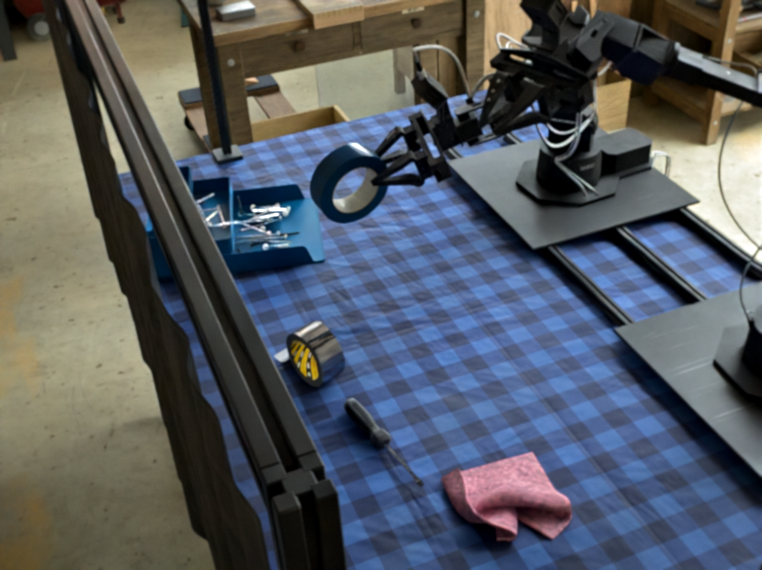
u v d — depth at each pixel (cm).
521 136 219.4
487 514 129.8
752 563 121.8
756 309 146.5
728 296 162.7
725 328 154.5
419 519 130.4
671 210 186.4
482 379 152.8
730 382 145.4
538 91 114.7
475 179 199.3
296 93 414.5
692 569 121.6
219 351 69.9
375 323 165.9
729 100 357.0
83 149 159.8
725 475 133.9
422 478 136.4
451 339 161.3
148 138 98.8
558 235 180.6
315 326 150.6
